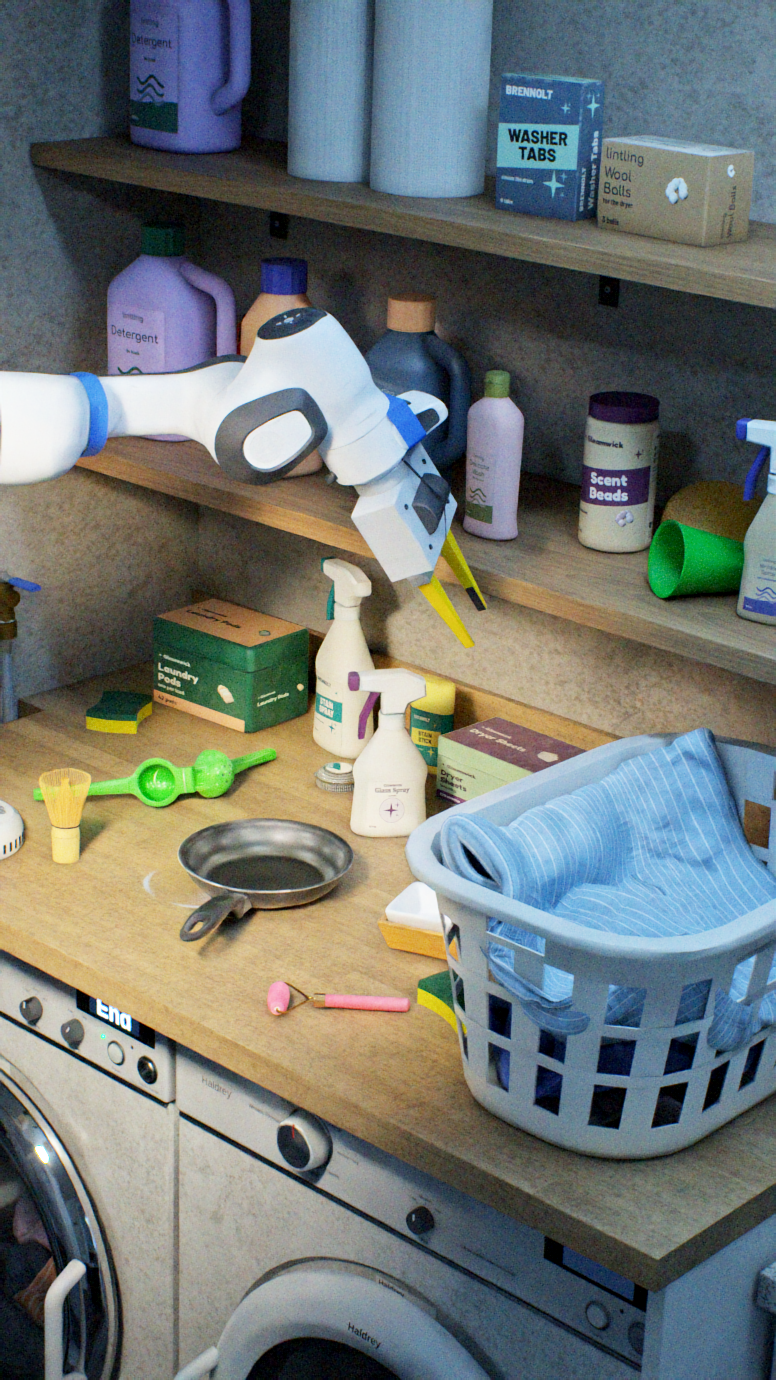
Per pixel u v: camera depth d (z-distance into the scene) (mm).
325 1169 2494
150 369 3061
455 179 2773
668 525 2559
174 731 3228
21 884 2759
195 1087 2615
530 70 2877
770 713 2858
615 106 2804
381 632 3282
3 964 2817
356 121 2837
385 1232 2460
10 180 3077
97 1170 2794
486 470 2708
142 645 3473
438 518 2432
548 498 2910
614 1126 2292
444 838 2229
